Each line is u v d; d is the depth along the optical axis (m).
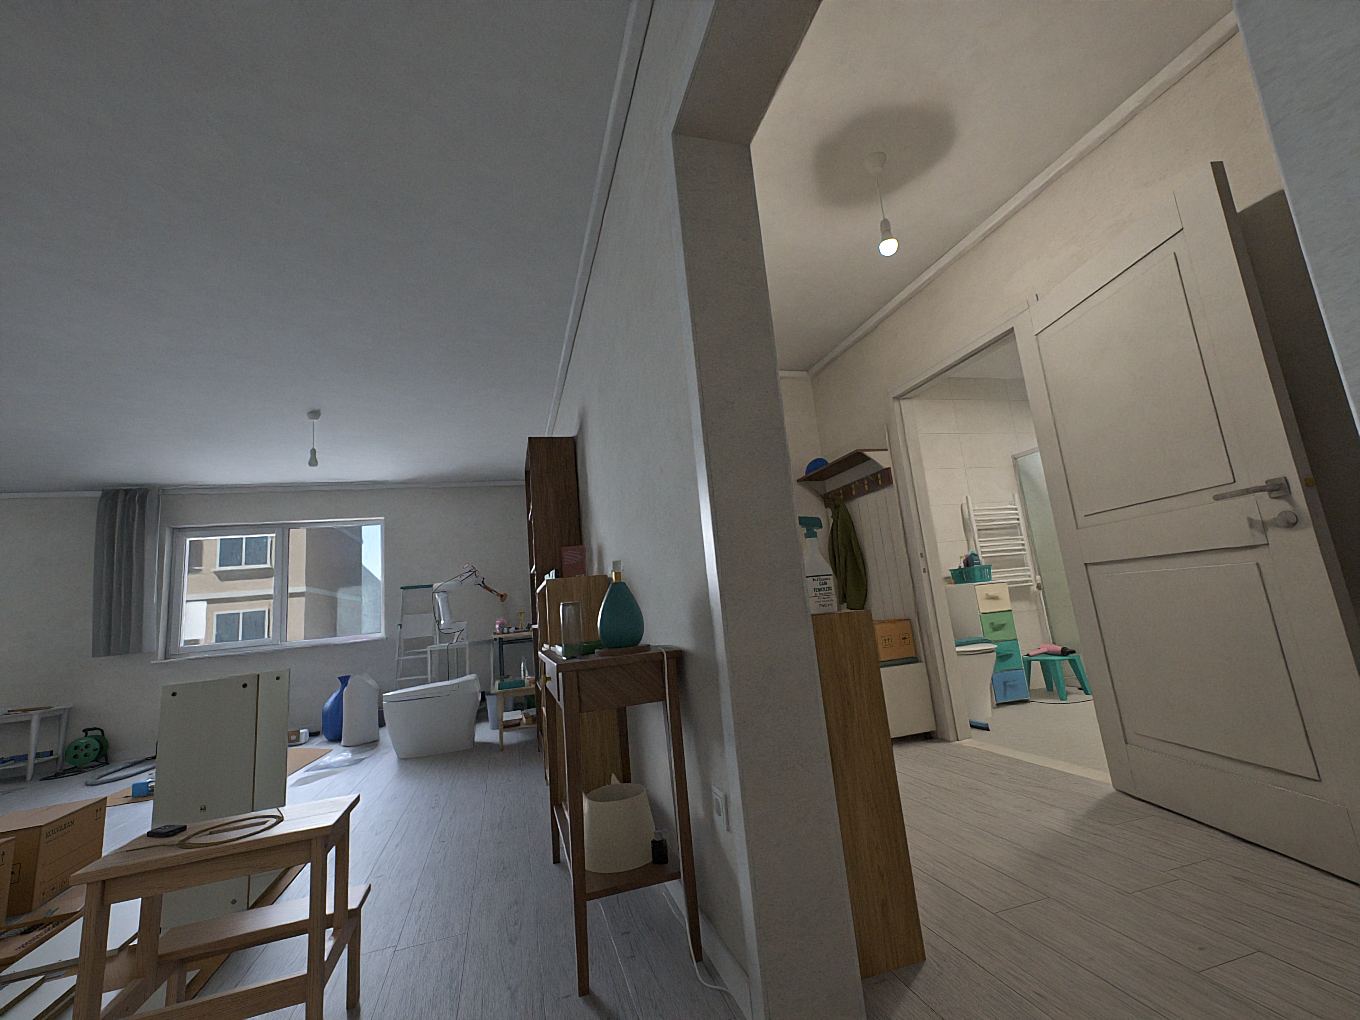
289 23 1.689
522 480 7.115
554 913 1.799
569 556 3.121
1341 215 0.340
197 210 2.352
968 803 2.367
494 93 1.953
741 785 1.248
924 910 1.622
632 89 1.925
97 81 1.815
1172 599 2.035
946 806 2.356
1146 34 1.992
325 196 2.332
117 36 1.693
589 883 1.519
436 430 5.097
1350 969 1.282
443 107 1.988
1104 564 2.324
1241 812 1.868
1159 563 2.078
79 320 3.025
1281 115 0.363
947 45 1.946
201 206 2.333
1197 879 1.672
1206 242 1.815
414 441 5.331
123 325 3.100
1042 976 1.322
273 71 1.821
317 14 1.671
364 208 2.413
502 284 3.024
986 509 4.734
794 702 1.317
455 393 4.345
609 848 1.588
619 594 1.675
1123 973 1.313
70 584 5.769
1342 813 1.598
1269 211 1.899
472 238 2.651
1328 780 1.630
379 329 3.353
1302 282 1.830
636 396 2.072
